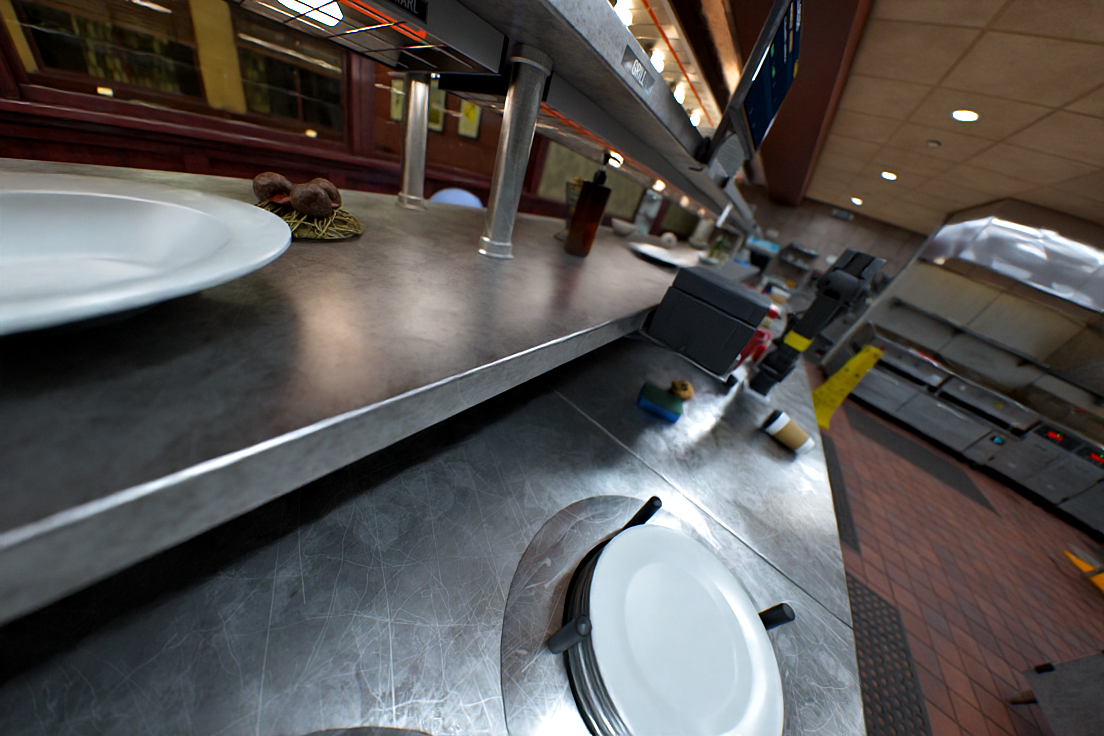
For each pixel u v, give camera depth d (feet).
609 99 1.425
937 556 5.539
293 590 0.772
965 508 7.480
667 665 0.752
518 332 0.951
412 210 2.015
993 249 7.834
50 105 2.646
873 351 7.899
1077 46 3.069
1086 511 8.077
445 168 6.842
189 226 0.699
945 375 9.904
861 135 7.917
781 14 1.301
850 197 13.928
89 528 0.293
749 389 2.754
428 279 1.099
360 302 0.831
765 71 1.523
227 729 0.539
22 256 0.529
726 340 1.384
